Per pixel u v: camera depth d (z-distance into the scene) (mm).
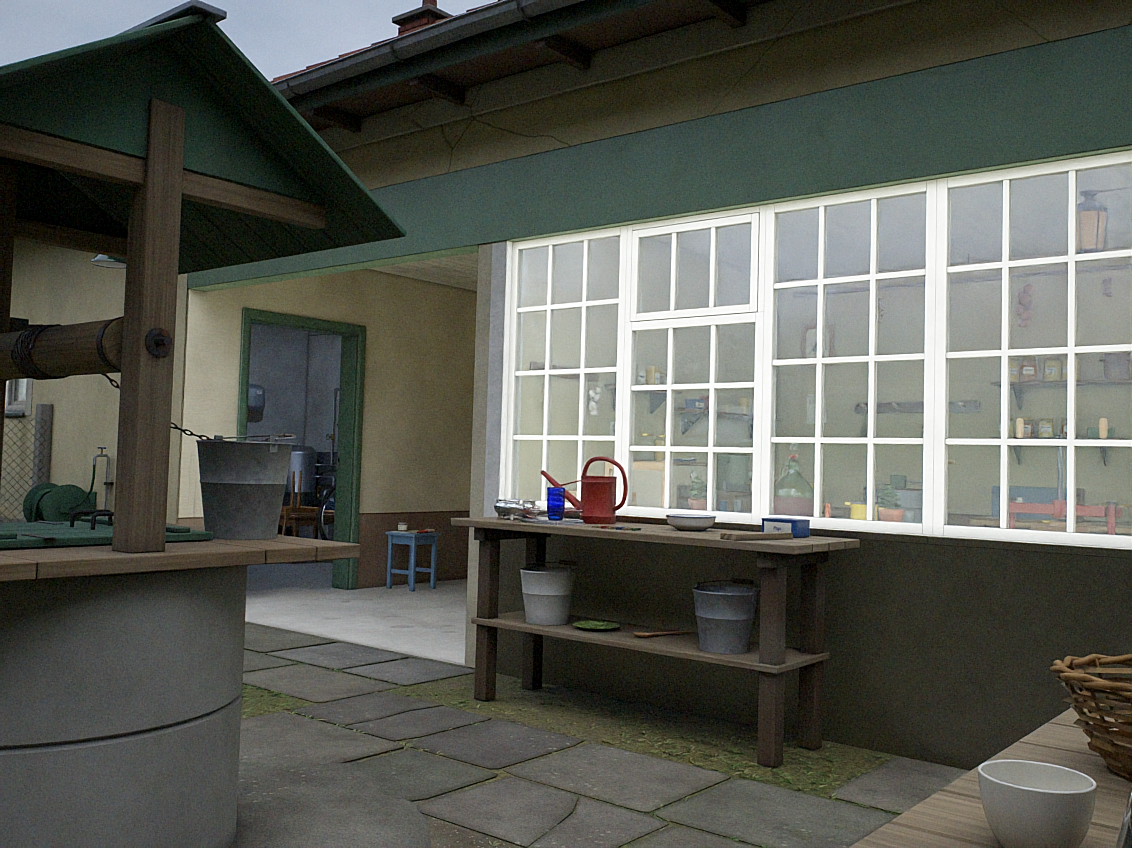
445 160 5704
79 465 8120
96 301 8096
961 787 1088
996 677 3754
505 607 5261
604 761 3752
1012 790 886
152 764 2522
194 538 2867
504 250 5403
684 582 4603
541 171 5261
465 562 9385
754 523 4448
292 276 6672
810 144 4327
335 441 13098
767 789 3481
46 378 2895
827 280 4307
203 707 2667
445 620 6921
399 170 5939
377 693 4720
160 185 2553
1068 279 3722
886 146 4119
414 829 3006
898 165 4083
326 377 13284
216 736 2724
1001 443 3835
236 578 2824
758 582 4374
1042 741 1287
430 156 5782
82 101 2421
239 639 2870
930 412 4001
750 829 3090
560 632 4359
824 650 4173
